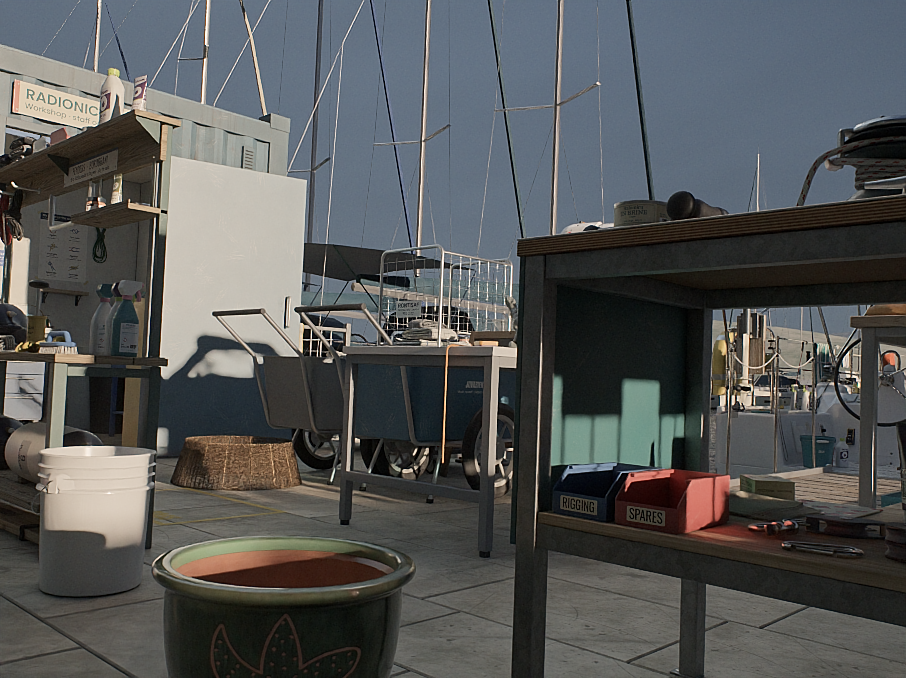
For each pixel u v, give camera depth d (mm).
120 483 2190
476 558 2816
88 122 5287
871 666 1853
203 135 5930
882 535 1204
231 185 5820
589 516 1274
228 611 1103
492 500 2853
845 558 1046
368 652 1164
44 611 2021
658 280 1624
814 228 1053
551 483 1429
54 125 5185
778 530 1174
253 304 5895
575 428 1481
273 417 4757
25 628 1886
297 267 6089
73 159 3353
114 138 3019
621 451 1590
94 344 2895
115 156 3028
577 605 2270
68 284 7521
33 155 3358
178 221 5608
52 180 3453
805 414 7309
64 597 2148
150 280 5597
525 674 1326
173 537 2966
